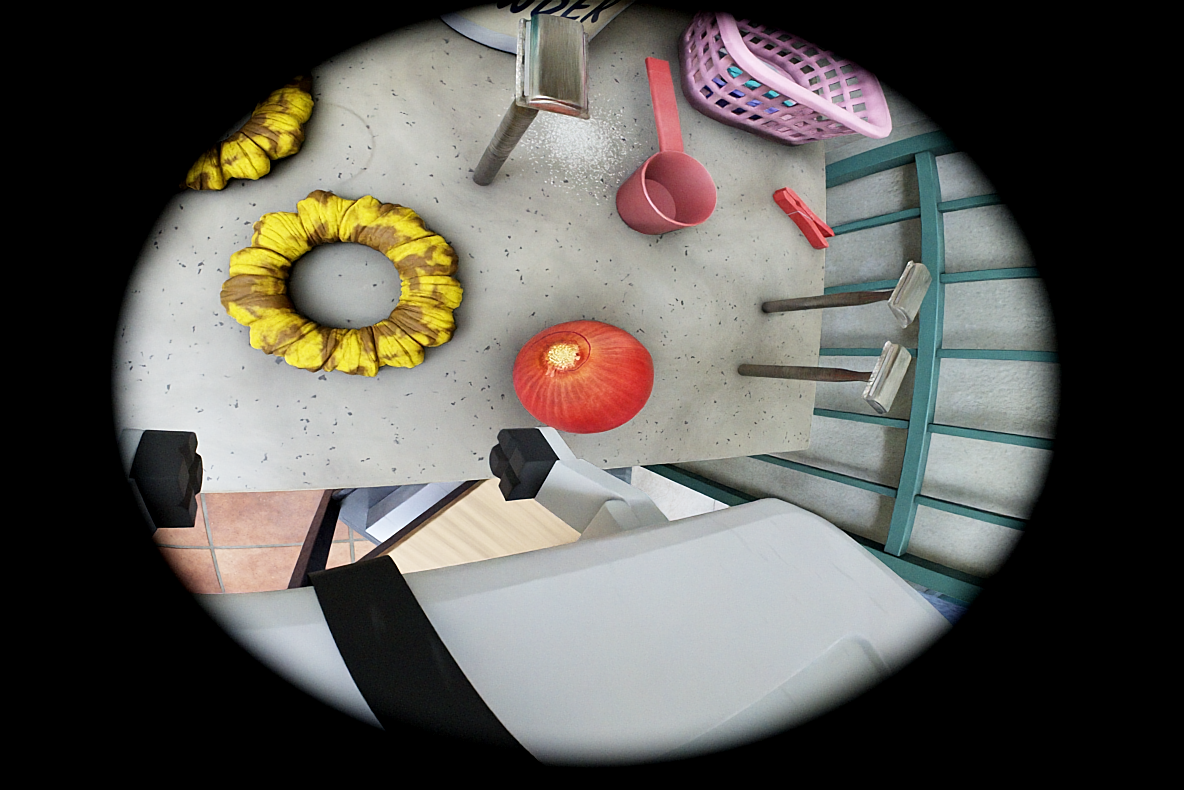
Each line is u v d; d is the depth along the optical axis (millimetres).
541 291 234
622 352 180
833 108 224
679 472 726
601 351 174
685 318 280
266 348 164
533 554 64
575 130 232
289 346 166
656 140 257
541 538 468
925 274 214
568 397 174
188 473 66
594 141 238
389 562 53
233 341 172
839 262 509
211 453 171
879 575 81
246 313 158
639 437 274
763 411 323
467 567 58
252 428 179
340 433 196
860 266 483
